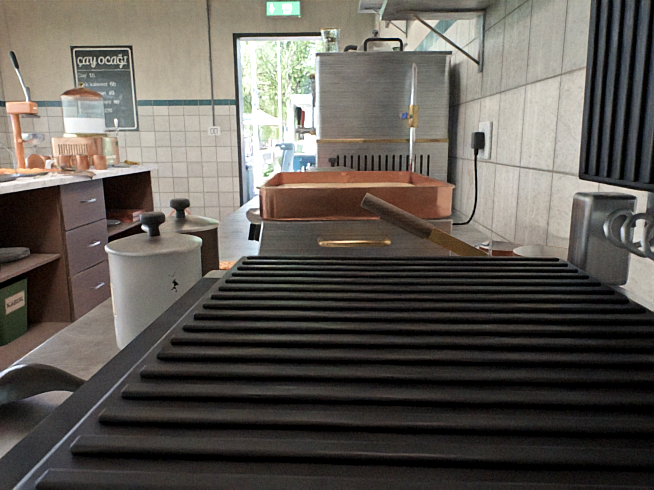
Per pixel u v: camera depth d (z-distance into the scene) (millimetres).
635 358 198
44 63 4869
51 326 2792
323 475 135
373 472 136
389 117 1432
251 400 173
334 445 143
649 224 286
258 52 25887
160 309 477
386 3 1125
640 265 581
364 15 4722
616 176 307
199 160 5035
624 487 125
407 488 125
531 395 170
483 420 155
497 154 1099
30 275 2799
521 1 954
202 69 4852
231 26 4766
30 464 162
